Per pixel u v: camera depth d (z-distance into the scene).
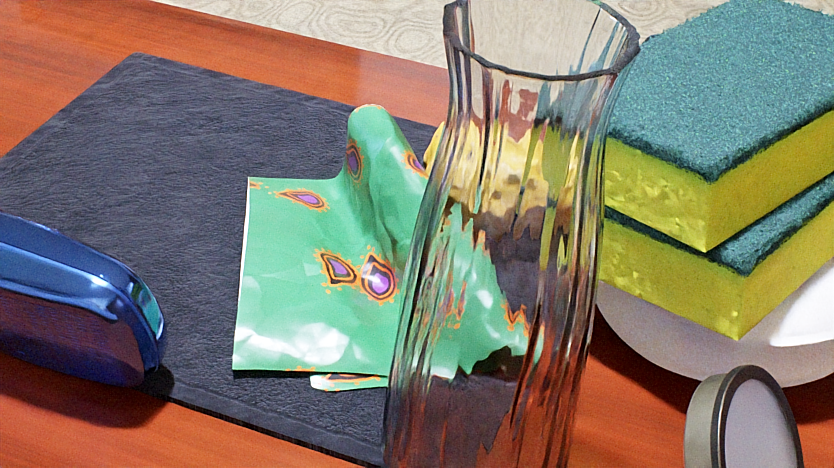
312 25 2.012
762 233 0.518
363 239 0.649
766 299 0.530
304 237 0.633
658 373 0.591
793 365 0.568
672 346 0.577
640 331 0.588
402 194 0.611
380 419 0.553
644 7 2.118
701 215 0.501
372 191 0.628
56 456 0.532
